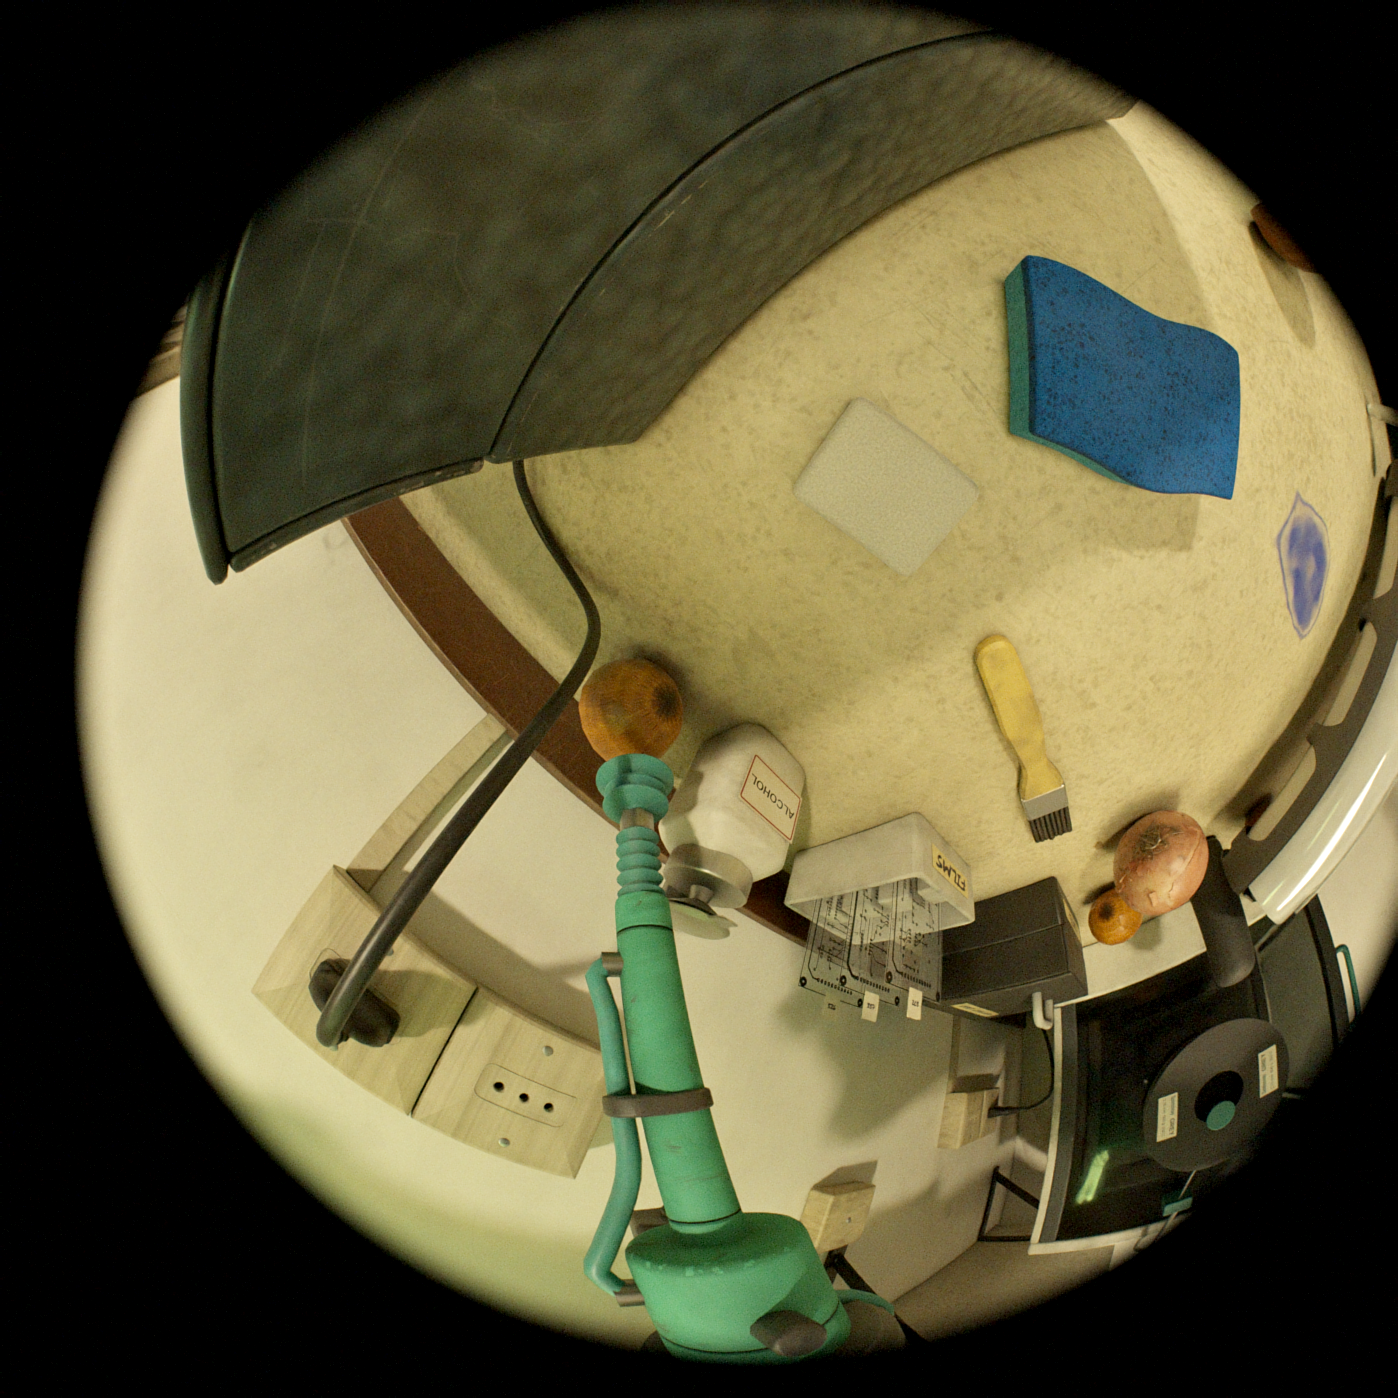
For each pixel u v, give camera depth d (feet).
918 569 0.474
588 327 0.186
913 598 0.498
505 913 0.497
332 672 0.421
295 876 0.236
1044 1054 1.296
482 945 0.434
